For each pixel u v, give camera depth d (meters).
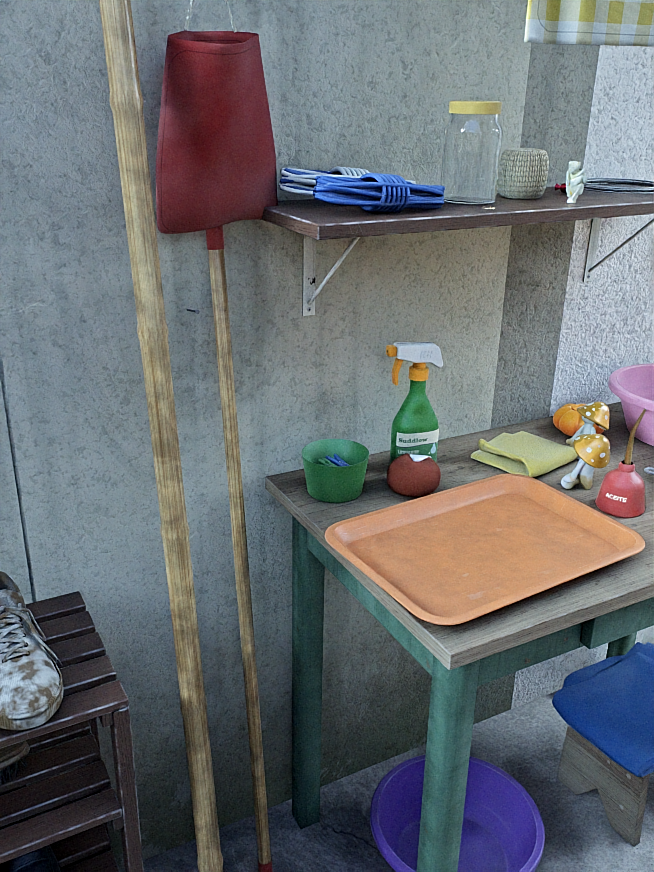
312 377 1.372
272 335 1.308
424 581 1.106
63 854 1.284
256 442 1.365
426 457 1.352
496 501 1.323
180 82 1.014
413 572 1.126
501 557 1.166
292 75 1.176
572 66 1.400
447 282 1.436
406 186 1.116
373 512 1.234
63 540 1.262
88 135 1.076
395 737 1.805
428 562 1.150
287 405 1.368
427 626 1.020
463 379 1.532
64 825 1.116
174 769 1.533
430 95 1.292
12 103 1.023
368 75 1.231
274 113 1.183
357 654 1.657
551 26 0.874
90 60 1.047
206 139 1.052
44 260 1.105
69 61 1.036
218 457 1.341
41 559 1.256
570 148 1.460
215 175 1.089
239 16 1.114
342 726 1.711
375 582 1.067
